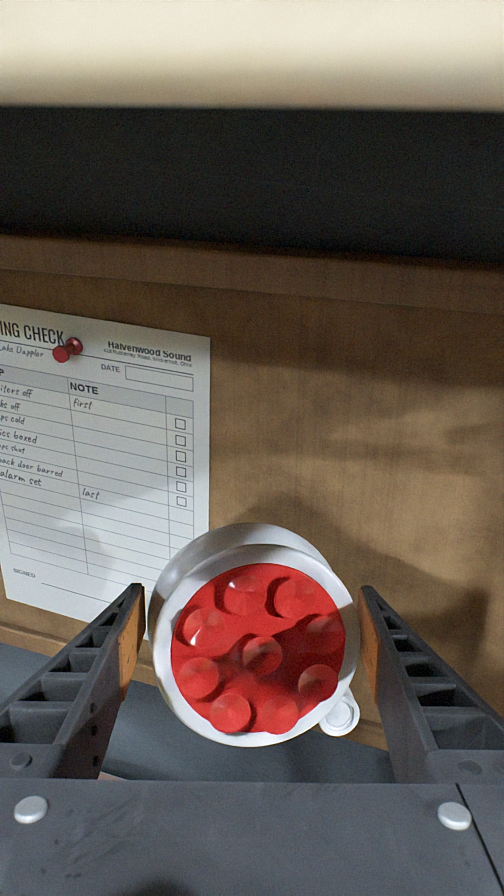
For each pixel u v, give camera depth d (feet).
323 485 1.043
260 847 0.368
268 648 0.738
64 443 1.174
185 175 0.929
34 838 0.372
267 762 1.469
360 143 0.838
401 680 0.582
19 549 1.344
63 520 1.264
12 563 1.372
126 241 0.959
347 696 0.799
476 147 0.799
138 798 0.403
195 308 0.974
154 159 0.933
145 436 1.108
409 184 0.842
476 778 0.457
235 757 1.497
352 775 1.397
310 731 1.376
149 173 0.944
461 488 0.969
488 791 0.410
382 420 0.960
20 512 1.293
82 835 0.375
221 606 0.733
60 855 0.361
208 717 0.731
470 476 0.956
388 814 0.392
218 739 0.755
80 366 1.085
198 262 0.922
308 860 0.359
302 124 0.850
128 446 1.130
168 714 1.504
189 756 1.552
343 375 0.948
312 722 0.772
